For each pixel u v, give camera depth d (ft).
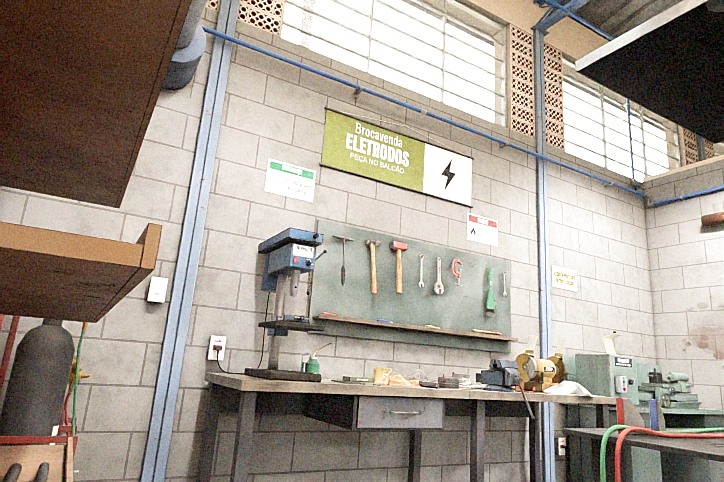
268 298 8.592
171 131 8.464
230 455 7.981
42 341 5.355
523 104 13.458
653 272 14.921
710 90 6.448
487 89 13.102
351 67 10.686
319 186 9.738
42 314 3.880
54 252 1.258
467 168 11.872
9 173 4.158
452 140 11.822
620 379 10.968
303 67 9.804
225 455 7.943
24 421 5.131
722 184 13.706
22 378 5.220
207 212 8.520
